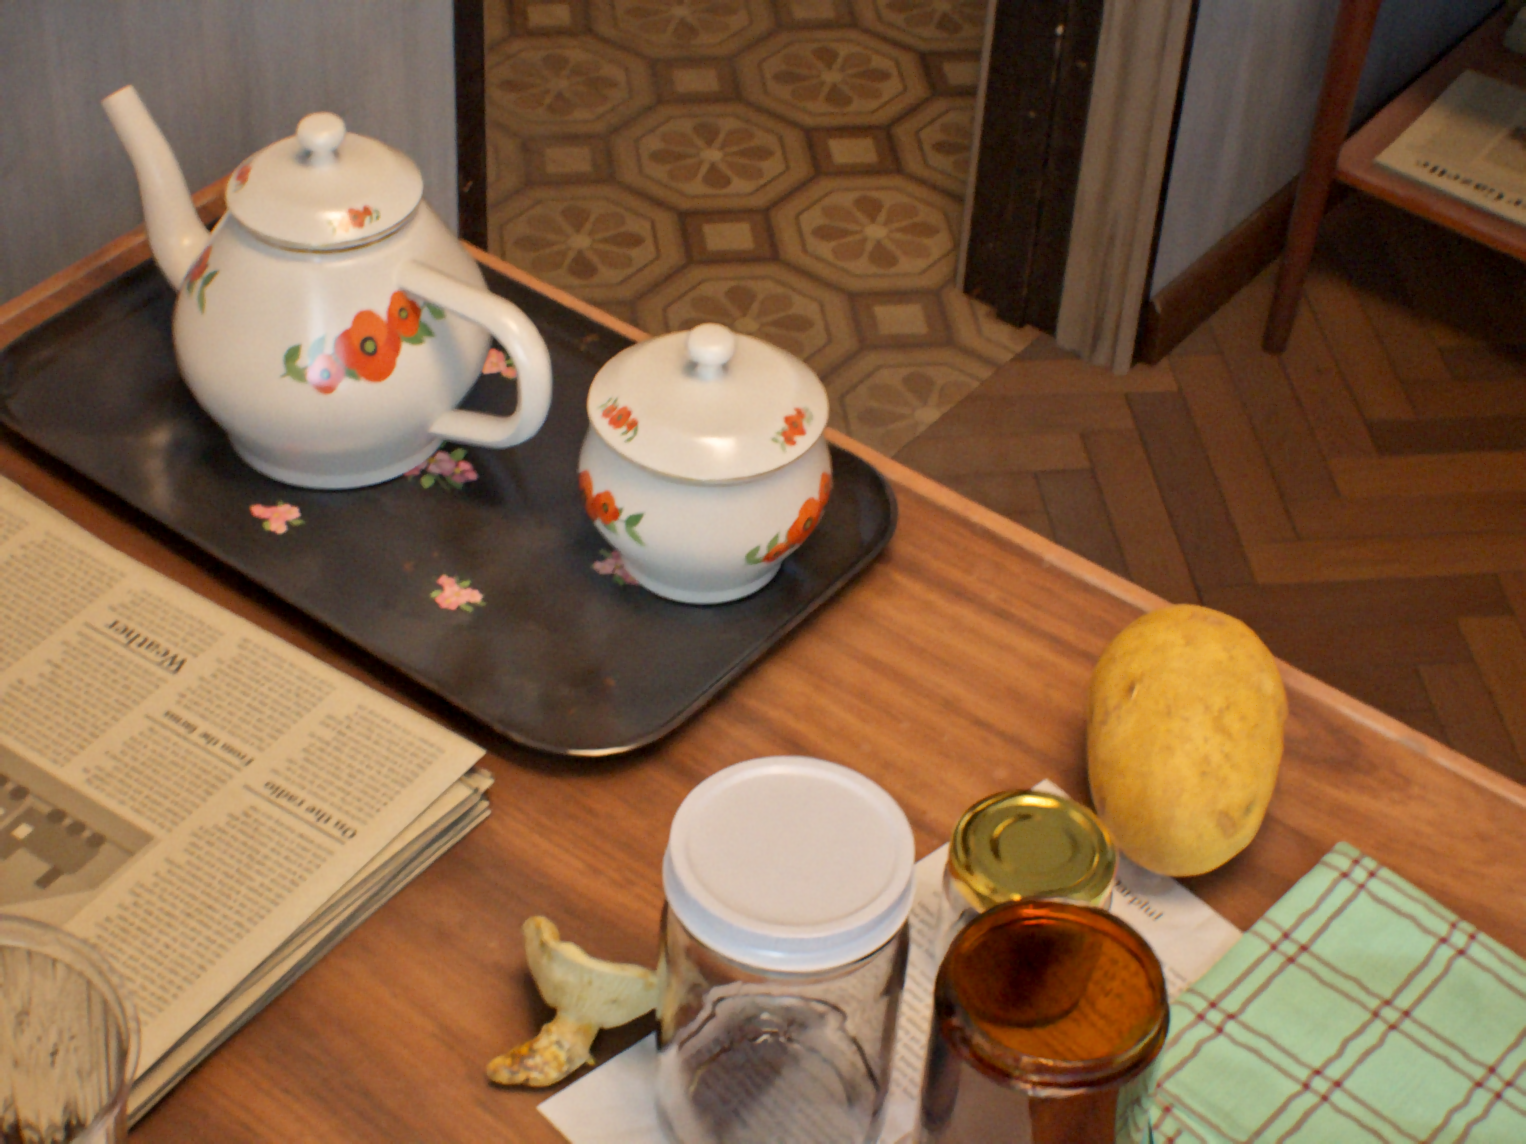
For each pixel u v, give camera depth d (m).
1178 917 0.952
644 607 1.058
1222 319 2.498
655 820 0.977
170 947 0.896
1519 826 0.992
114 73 1.230
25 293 1.201
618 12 2.866
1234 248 2.477
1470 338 2.493
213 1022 0.883
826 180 2.639
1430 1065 0.901
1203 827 0.926
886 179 2.645
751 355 1.038
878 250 2.554
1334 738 1.023
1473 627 2.192
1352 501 2.306
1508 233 2.268
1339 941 0.941
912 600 1.072
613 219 2.574
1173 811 0.925
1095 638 1.060
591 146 2.667
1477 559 2.257
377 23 1.367
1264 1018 0.913
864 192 2.626
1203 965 0.936
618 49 2.808
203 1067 0.885
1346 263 2.574
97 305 1.177
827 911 0.780
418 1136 0.869
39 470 1.109
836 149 2.682
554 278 2.498
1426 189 2.313
